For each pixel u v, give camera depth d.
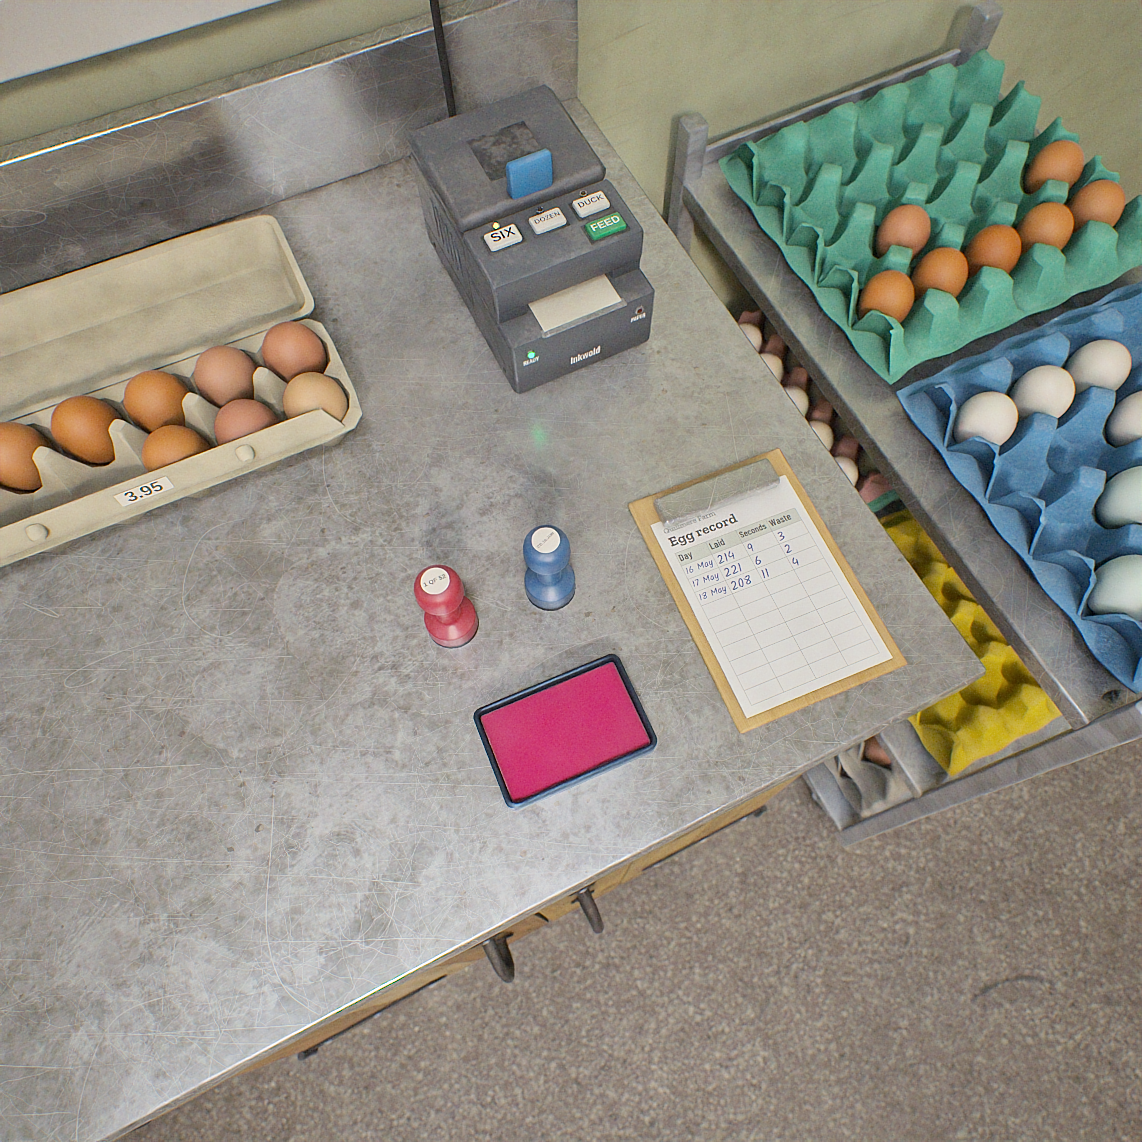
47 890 0.503
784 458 0.609
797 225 0.816
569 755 0.517
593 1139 1.213
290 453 0.579
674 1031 1.265
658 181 0.926
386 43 0.648
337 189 0.724
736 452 0.616
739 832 1.376
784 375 1.078
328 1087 1.243
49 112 0.604
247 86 0.629
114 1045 0.471
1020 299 0.762
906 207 0.759
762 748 0.530
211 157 0.660
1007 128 0.848
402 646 0.560
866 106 0.851
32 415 0.593
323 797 0.522
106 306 0.662
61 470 0.565
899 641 0.557
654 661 0.554
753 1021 1.269
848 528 0.591
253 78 0.632
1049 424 0.677
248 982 0.482
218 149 0.657
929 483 0.718
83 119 0.618
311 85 0.648
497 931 0.509
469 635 0.553
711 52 0.816
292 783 0.525
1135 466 0.673
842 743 0.532
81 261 0.684
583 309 0.591
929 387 0.713
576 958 1.305
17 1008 0.479
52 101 0.600
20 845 0.513
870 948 1.307
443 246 0.649
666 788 0.521
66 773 0.530
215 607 0.573
